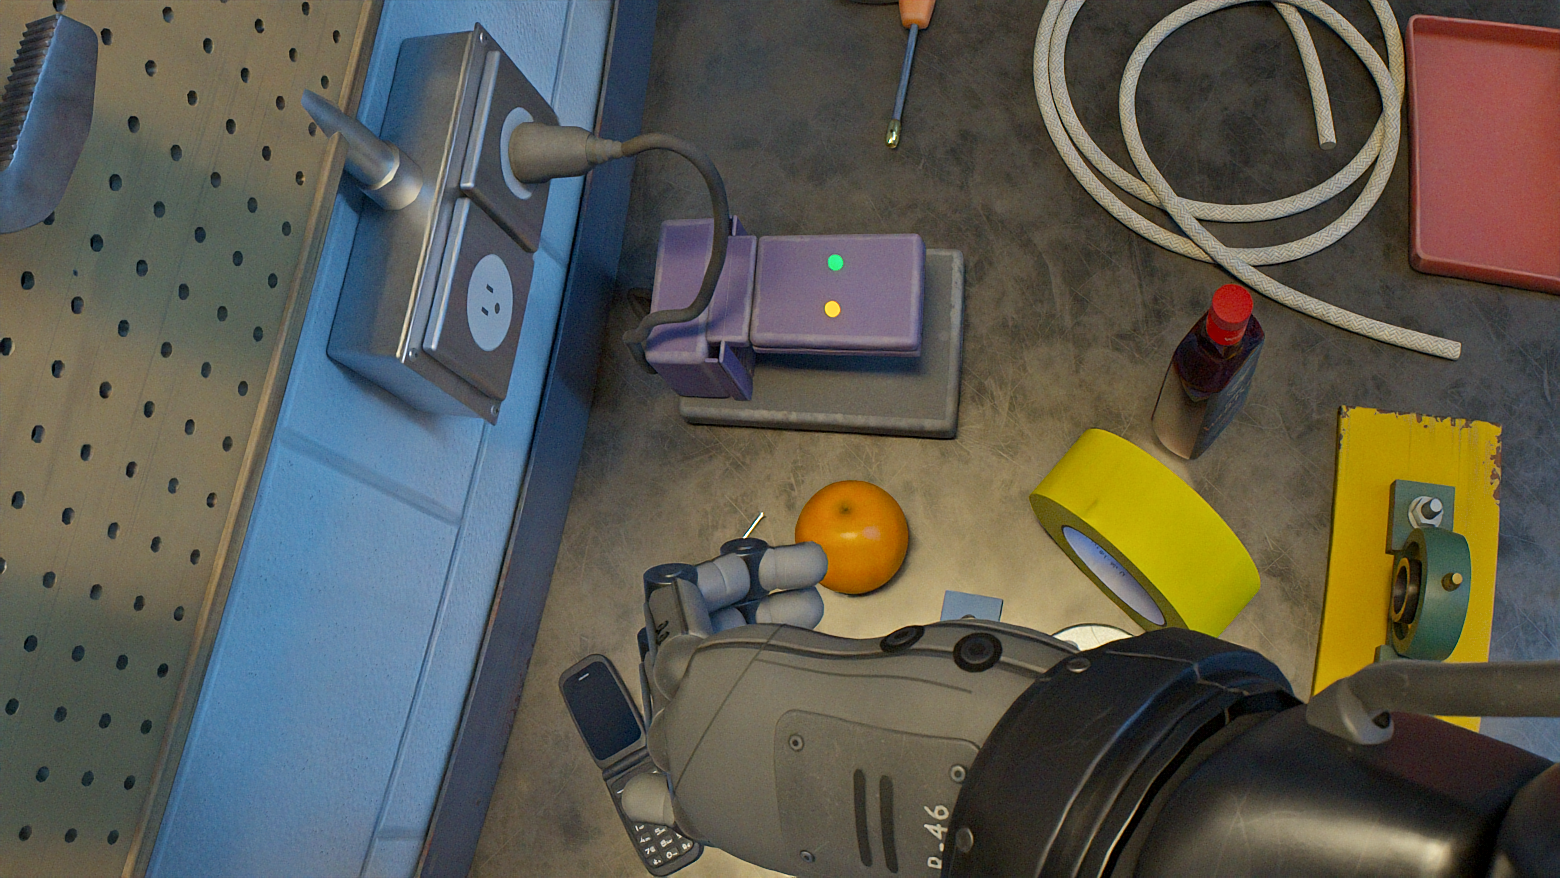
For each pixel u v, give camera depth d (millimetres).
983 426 580
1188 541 395
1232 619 402
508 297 574
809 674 170
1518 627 323
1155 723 105
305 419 561
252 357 487
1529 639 317
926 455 603
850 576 576
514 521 733
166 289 448
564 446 758
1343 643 391
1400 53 406
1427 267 386
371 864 662
